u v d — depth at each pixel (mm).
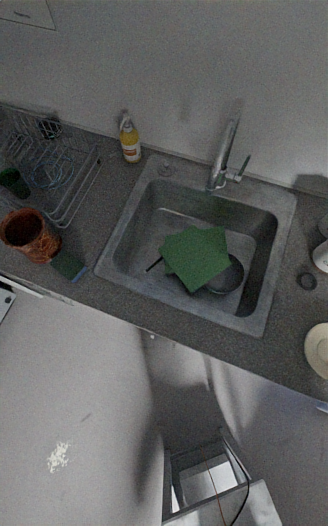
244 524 765
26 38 755
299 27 507
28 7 669
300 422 1409
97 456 1390
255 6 504
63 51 748
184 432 1413
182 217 1043
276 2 488
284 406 1438
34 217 762
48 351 1589
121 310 751
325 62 541
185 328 726
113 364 1549
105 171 928
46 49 763
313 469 1334
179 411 1449
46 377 1537
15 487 1355
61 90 884
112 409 1465
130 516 1296
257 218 898
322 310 729
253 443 1384
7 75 915
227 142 527
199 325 728
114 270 792
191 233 962
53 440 1423
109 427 1435
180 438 1404
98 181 914
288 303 740
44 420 1459
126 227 846
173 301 751
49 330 1633
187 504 1107
